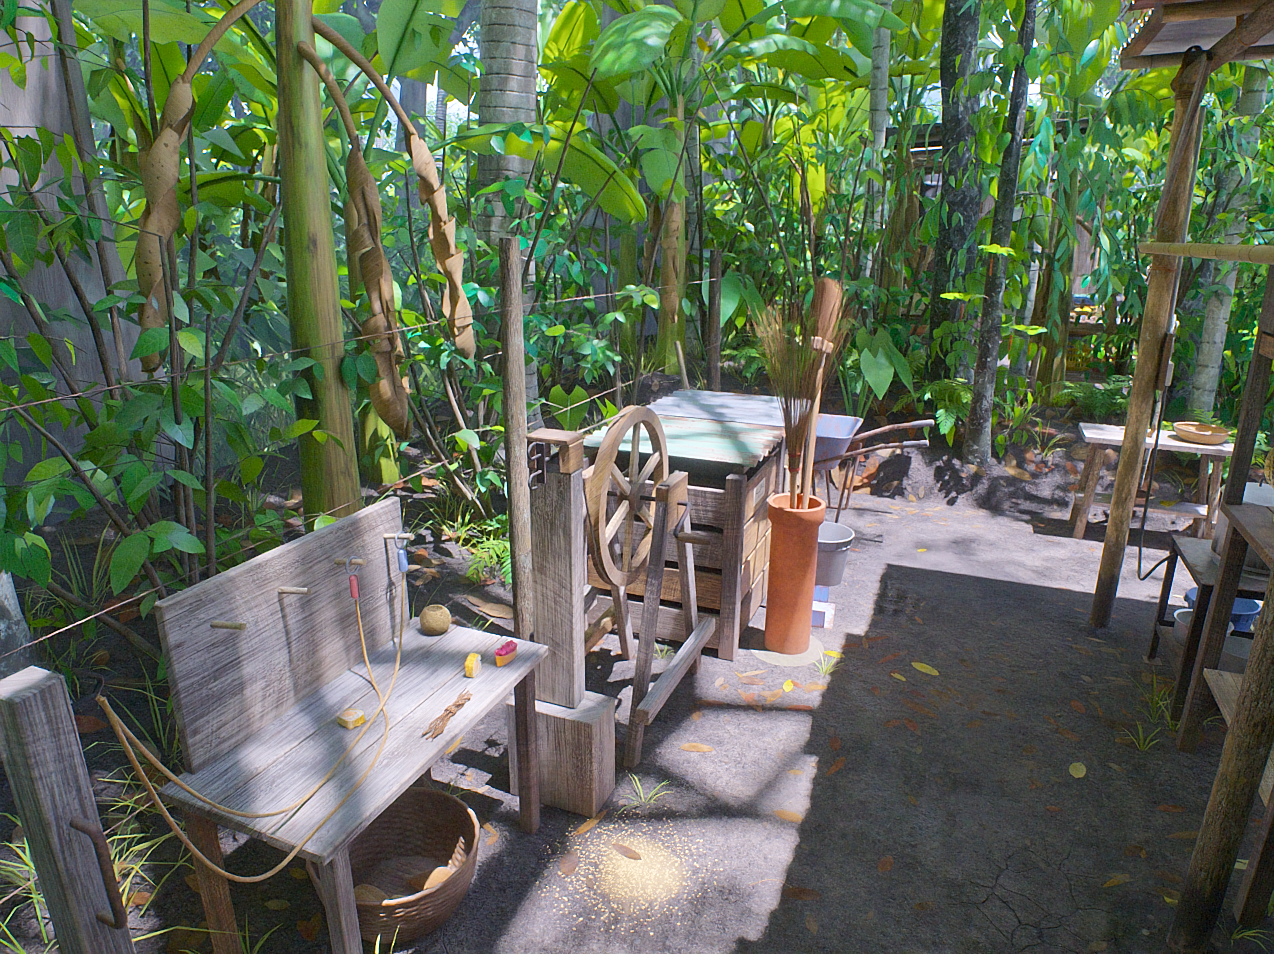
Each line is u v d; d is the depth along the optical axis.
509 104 4.076
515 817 2.186
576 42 10.163
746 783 2.338
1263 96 4.350
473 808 2.220
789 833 2.138
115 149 6.664
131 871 1.859
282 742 1.623
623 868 2.012
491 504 3.703
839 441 4.126
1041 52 3.973
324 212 2.663
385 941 1.751
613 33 3.999
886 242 5.367
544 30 10.845
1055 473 4.789
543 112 10.501
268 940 1.770
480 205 3.439
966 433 4.916
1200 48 2.658
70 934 0.933
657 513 2.388
